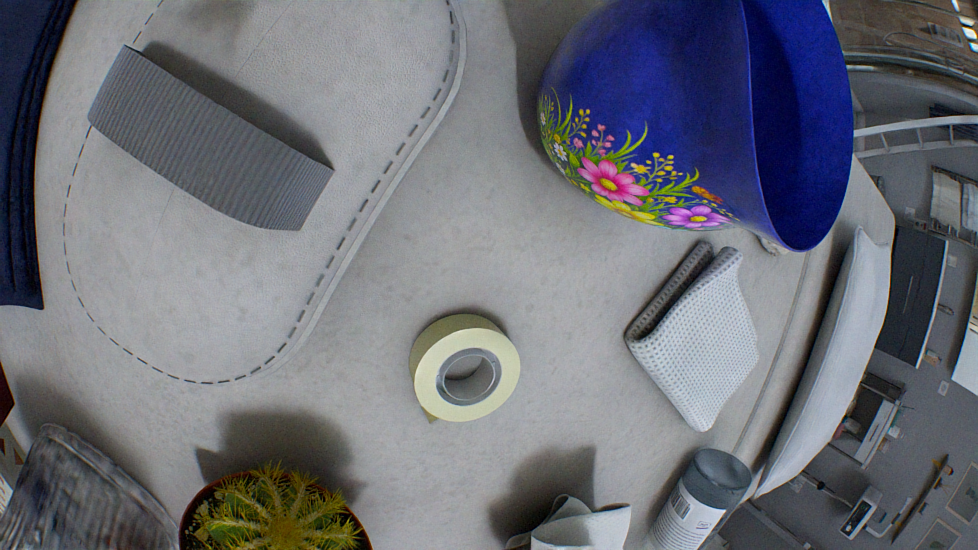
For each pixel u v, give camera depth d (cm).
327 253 9.5
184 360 8.0
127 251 6.4
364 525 19.9
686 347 23.1
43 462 5.5
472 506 22.7
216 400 14.6
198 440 14.5
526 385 21.2
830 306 36.4
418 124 9.7
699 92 7.0
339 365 16.7
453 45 9.4
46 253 8.6
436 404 17.0
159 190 6.5
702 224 10.8
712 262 21.8
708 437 33.2
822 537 142.7
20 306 7.4
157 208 6.6
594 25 9.6
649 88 8.3
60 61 5.8
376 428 18.3
